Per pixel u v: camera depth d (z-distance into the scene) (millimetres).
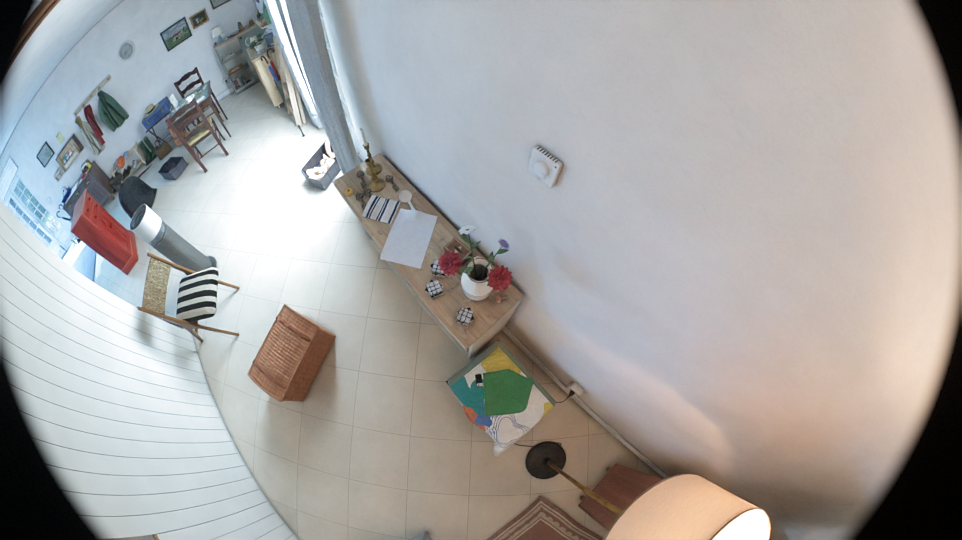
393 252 1346
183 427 901
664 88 367
